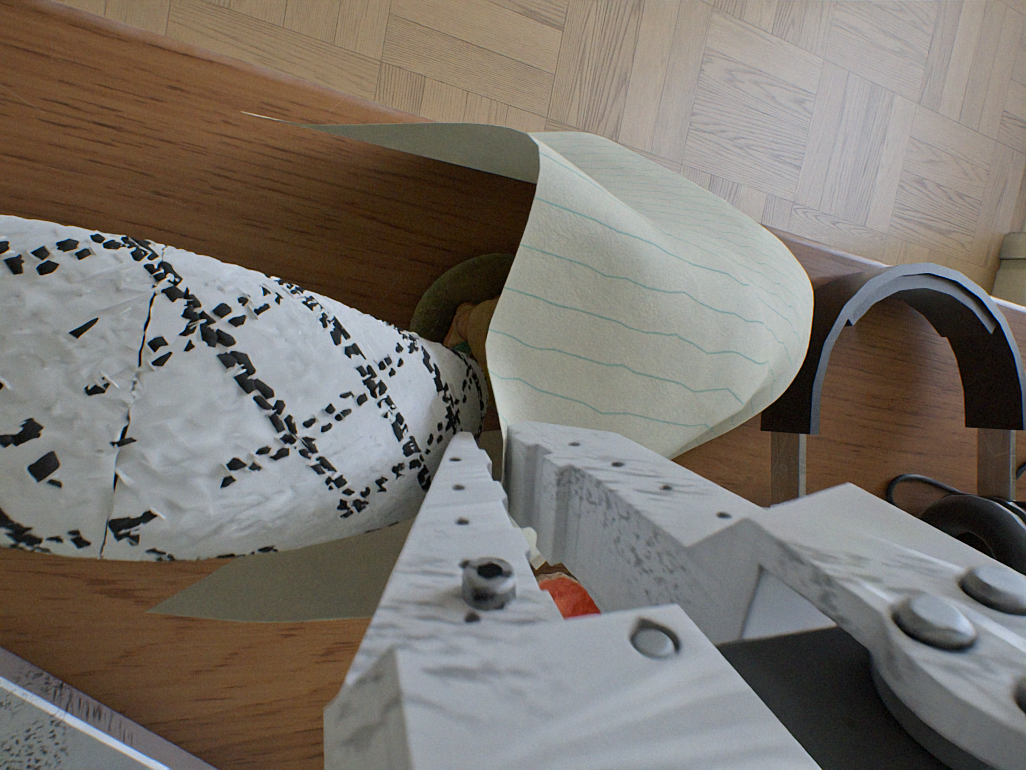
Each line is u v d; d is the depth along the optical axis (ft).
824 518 0.240
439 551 0.273
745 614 0.244
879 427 1.222
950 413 1.295
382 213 0.821
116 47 0.692
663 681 0.183
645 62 3.801
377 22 3.211
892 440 1.241
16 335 0.272
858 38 4.384
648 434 0.454
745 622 0.245
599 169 0.814
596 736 0.166
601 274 0.409
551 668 0.185
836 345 1.151
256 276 0.317
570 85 3.643
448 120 3.410
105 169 0.703
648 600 0.302
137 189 0.717
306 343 0.324
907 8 4.514
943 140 4.824
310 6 3.088
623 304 0.419
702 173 4.056
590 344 0.420
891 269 1.039
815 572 0.214
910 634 0.188
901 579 0.210
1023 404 1.156
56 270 0.277
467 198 0.860
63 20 0.671
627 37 3.736
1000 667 0.177
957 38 4.736
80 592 0.749
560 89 3.623
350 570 0.481
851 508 0.247
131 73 0.700
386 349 0.360
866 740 0.184
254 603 0.441
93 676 0.767
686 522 0.293
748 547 0.239
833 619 0.210
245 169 0.755
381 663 0.188
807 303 0.867
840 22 4.307
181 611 0.437
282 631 0.845
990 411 1.204
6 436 0.274
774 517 0.239
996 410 1.195
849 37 4.353
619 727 0.168
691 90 3.945
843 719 0.190
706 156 4.051
